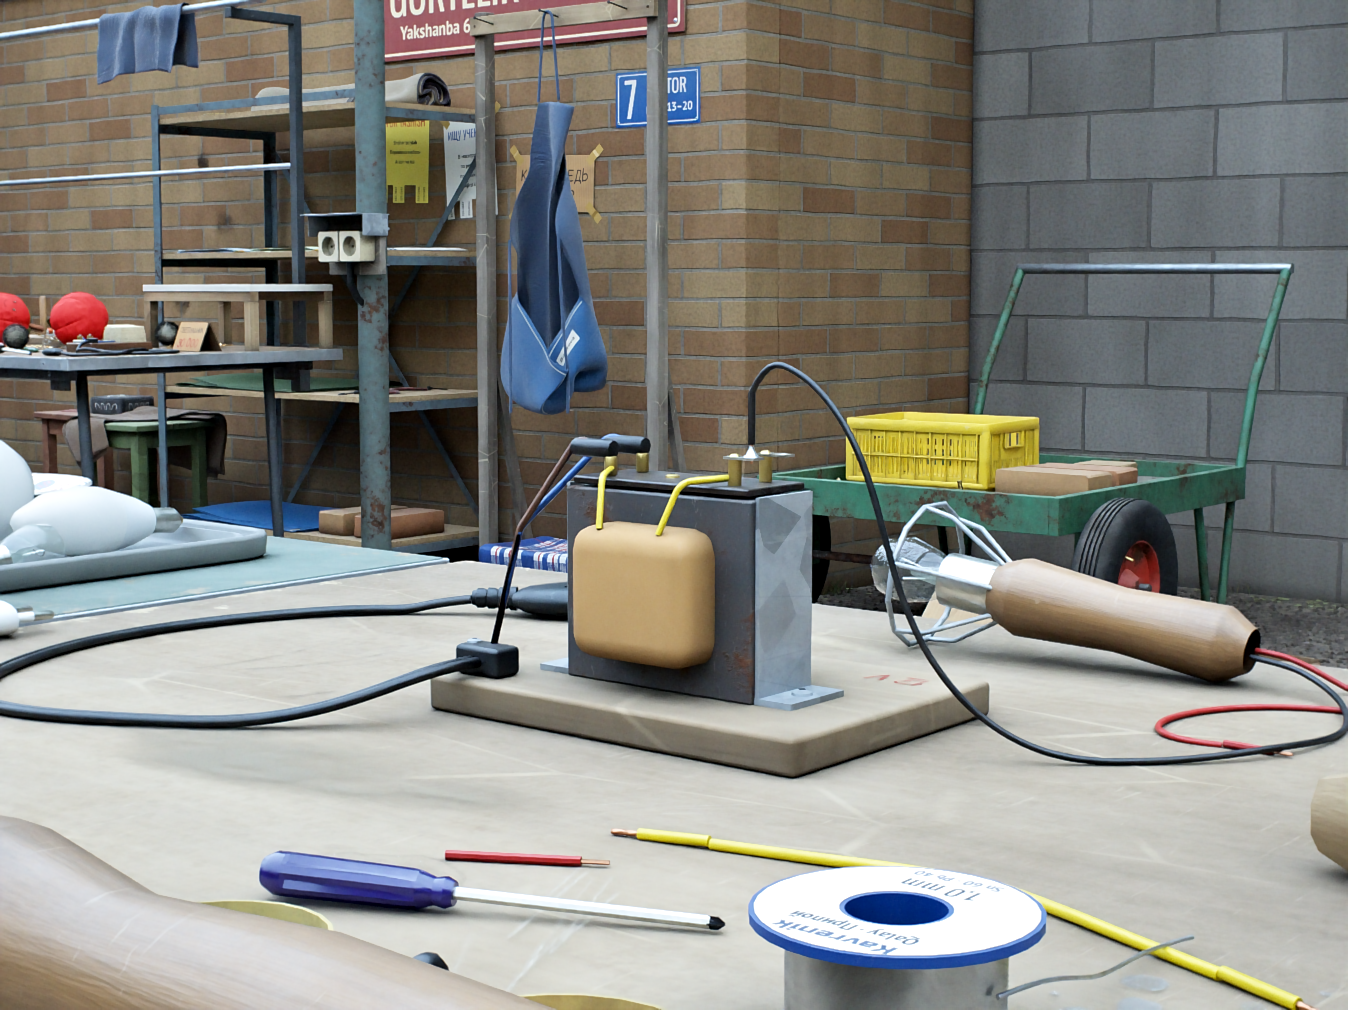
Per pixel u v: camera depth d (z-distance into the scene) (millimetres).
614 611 624
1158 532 4513
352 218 3896
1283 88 5497
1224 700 679
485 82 5498
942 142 6002
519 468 5720
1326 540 5526
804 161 5467
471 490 6013
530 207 5364
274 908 362
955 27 6017
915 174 5899
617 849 501
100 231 7100
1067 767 585
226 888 468
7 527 1029
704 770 583
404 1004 215
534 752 605
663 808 540
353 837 512
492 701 646
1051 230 5989
